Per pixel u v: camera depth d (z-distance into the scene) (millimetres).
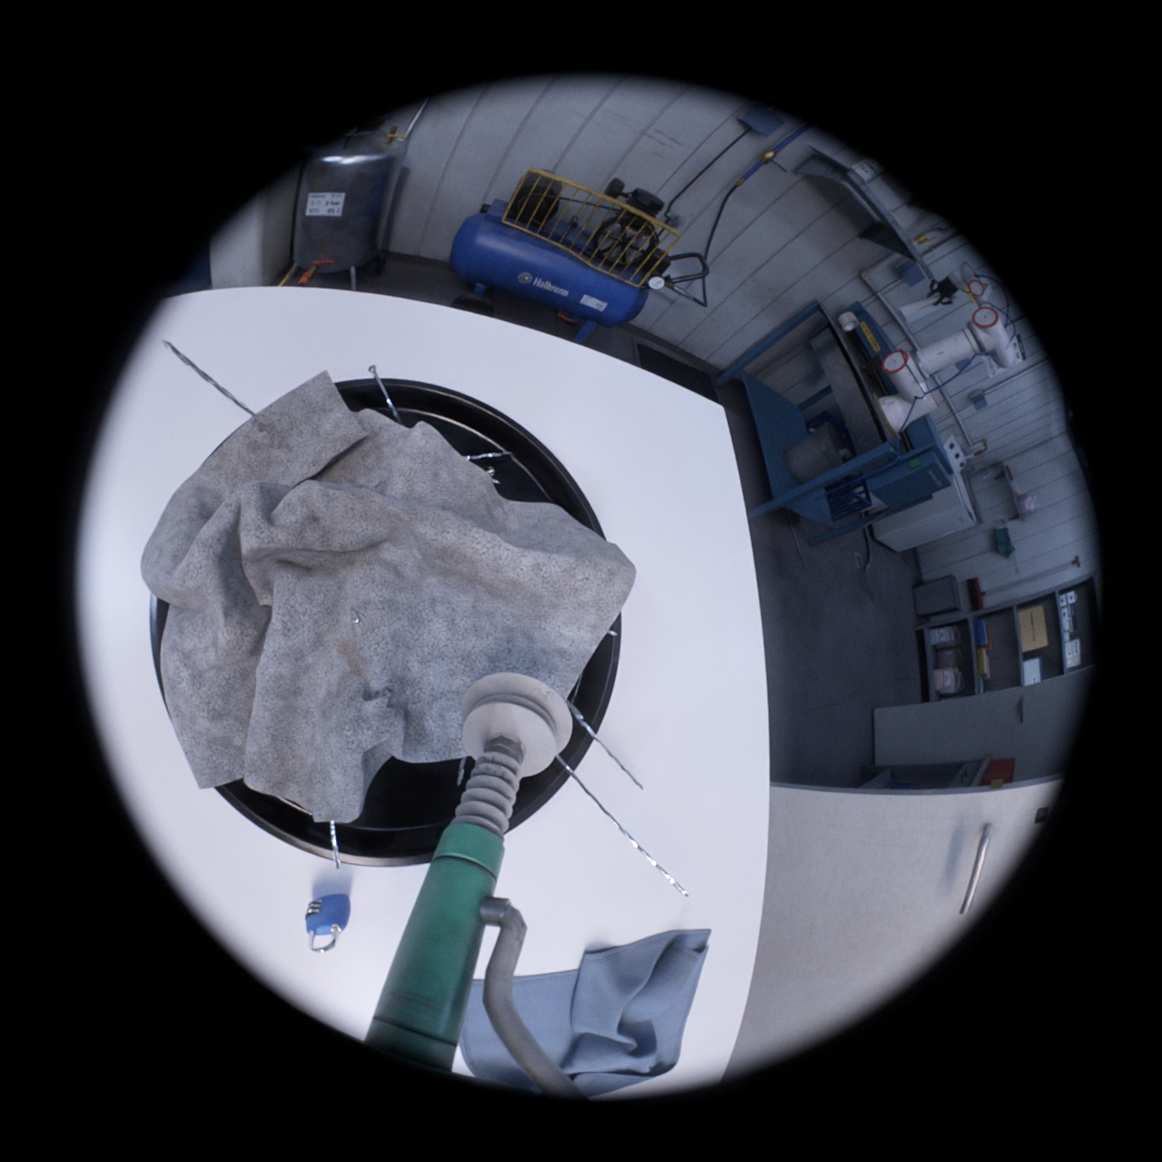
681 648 330
